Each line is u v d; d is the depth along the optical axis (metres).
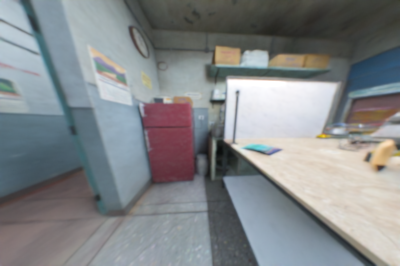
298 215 0.622
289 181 0.293
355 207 0.205
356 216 0.186
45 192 1.027
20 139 0.977
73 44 0.470
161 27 1.219
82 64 0.499
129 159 0.818
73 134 0.586
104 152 0.623
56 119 1.223
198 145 1.705
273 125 0.988
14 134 0.946
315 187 0.267
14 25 0.948
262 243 0.480
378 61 1.275
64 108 0.557
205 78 1.430
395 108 2.742
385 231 0.161
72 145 1.373
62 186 1.121
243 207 0.679
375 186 0.271
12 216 0.769
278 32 1.287
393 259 0.128
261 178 1.021
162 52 1.312
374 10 1.030
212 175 1.212
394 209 0.201
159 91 1.447
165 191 1.043
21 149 0.982
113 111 0.673
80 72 0.502
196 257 0.539
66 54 0.479
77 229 0.677
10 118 0.927
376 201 0.221
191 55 1.343
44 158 1.126
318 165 0.399
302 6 0.994
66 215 0.778
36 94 1.076
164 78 1.397
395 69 1.178
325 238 0.500
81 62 0.495
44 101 1.131
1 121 0.885
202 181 1.215
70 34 0.460
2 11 0.896
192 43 1.308
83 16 0.506
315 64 1.216
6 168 0.905
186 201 0.914
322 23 1.168
